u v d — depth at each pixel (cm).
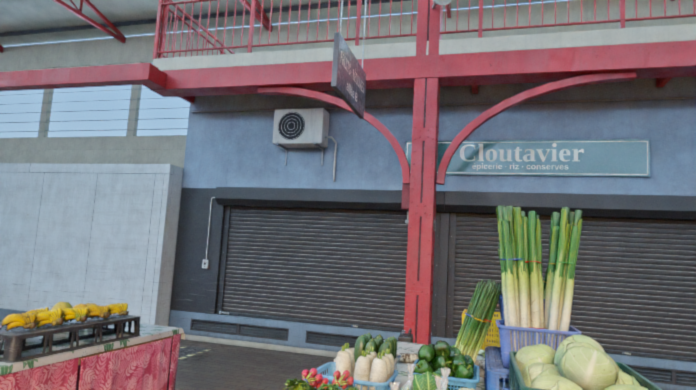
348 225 753.0
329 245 757.2
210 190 817.2
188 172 833.3
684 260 626.0
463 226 706.3
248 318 769.6
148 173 812.1
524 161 682.8
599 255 652.6
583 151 663.5
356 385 180.9
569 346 151.5
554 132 679.7
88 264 822.2
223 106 830.9
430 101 627.1
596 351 146.5
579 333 194.2
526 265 217.8
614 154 652.5
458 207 686.3
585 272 654.6
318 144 744.8
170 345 349.5
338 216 759.2
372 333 713.5
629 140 649.7
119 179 826.8
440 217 713.3
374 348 209.8
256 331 765.8
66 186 855.7
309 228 770.7
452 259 701.2
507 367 201.4
